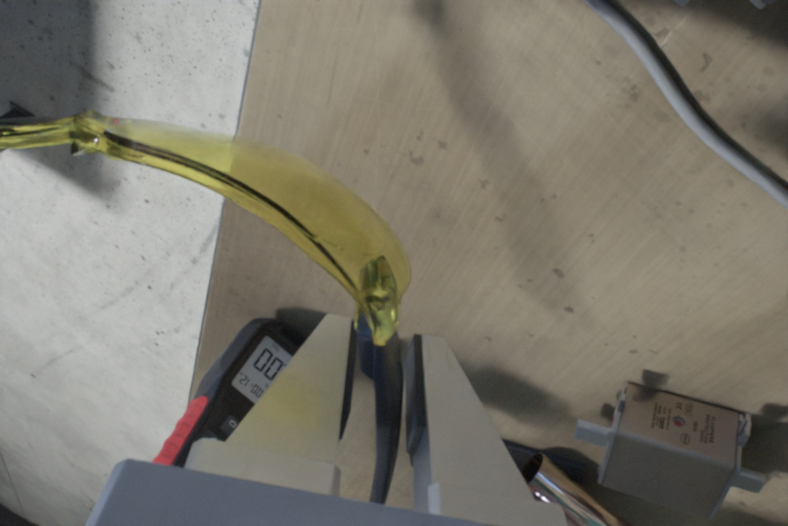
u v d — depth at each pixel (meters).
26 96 1.899
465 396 0.146
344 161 0.279
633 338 0.279
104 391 3.122
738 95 0.198
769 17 0.182
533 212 0.257
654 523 0.360
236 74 1.531
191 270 2.143
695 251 0.239
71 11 1.610
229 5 1.414
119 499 0.086
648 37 0.198
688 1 0.174
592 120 0.223
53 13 1.639
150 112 1.733
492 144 0.244
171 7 1.480
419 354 0.157
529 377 0.322
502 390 0.337
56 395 3.428
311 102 0.266
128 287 2.382
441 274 0.300
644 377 0.291
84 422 3.525
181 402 2.847
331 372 0.141
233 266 0.361
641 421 0.280
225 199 0.332
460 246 0.284
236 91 1.565
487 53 0.222
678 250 0.242
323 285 0.340
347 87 0.254
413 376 0.152
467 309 0.308
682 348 0.271
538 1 0.204
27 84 1.862
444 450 0.129
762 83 0.193
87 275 2.447
